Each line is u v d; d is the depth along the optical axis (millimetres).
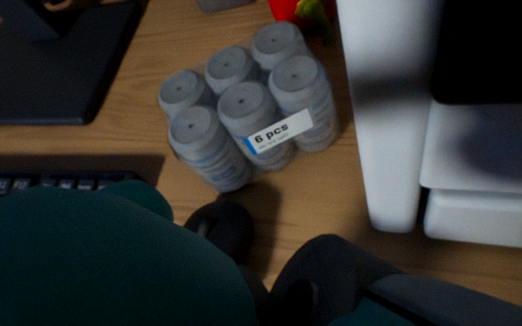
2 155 409
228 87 252
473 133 124
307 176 281
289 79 234
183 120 245
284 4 314
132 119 373
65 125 394
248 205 285
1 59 481
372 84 111
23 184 339
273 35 257
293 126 244
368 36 95
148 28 439
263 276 255
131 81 402
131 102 386
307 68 233
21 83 441
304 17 329
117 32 430
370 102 119
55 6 535
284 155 274
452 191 171
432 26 90
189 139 235
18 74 452
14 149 408
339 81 314
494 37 86
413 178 164
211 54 382
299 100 227
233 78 249
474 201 167
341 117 296
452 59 95
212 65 262
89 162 362
